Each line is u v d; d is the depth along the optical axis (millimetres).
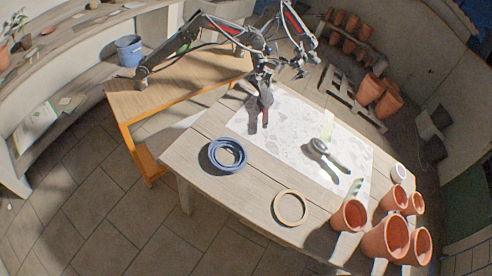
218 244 1161
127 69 1605
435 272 1167
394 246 484
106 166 1250
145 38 1819
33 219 763
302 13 3633
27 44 611
